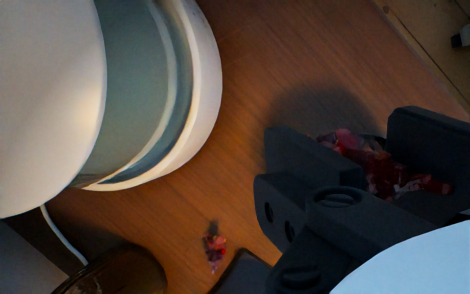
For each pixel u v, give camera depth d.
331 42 0.429
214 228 0.500
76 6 0.216
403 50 0.427
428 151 0.126
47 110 0.229
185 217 0.498
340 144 0.143
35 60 0.219
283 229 0.111
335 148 0.136
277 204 0.110
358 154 0.137
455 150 0.117
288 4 0.420
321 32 0.426
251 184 0.480
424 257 0.056
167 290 0.530
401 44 0.426
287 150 0.114
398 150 0.137
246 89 0.448
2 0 0.209
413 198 0.137
